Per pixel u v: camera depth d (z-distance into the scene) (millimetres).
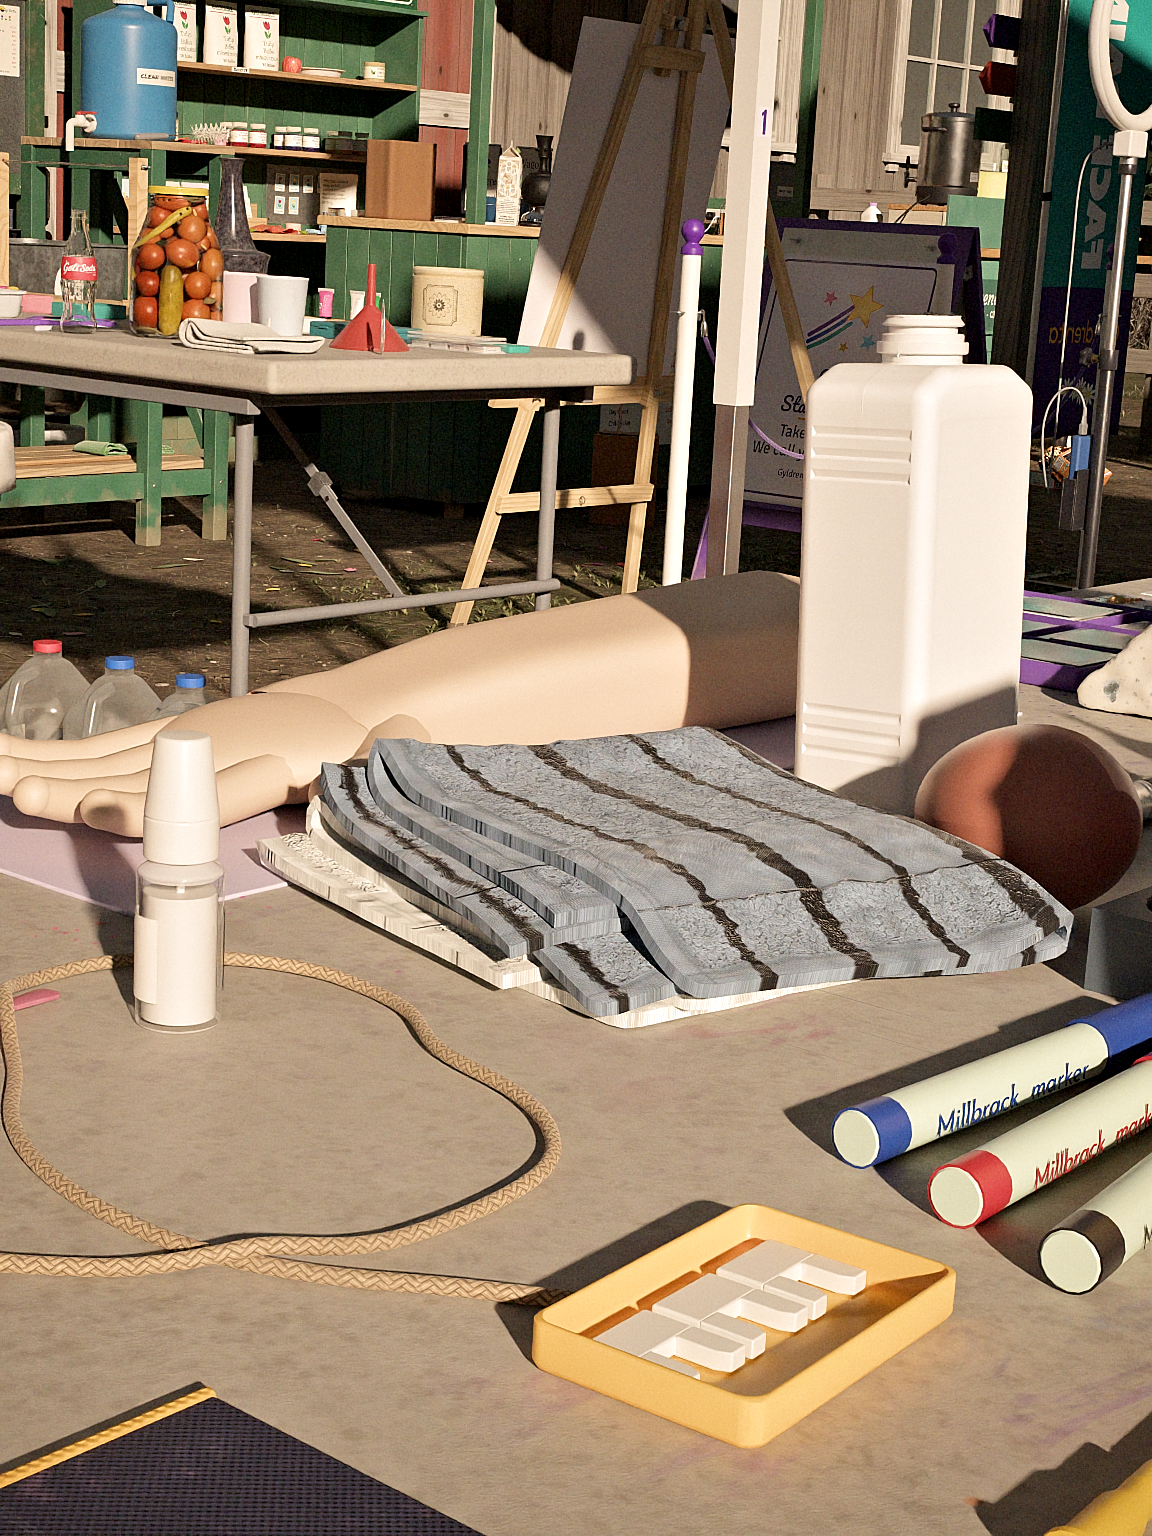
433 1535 382
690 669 960
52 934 689
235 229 4074
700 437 8456
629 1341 445
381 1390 435
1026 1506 407
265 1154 539
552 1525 393
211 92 9068
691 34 5350
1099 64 3479
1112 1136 558
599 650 928
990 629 861
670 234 5560
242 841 793
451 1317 465
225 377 3220
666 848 688
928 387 813
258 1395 430
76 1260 472
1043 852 729
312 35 9392
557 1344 440
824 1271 480
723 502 3407
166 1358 442
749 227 3316
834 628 844
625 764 786
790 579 1073
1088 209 6844
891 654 831
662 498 8490
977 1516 403
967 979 693
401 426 7673
